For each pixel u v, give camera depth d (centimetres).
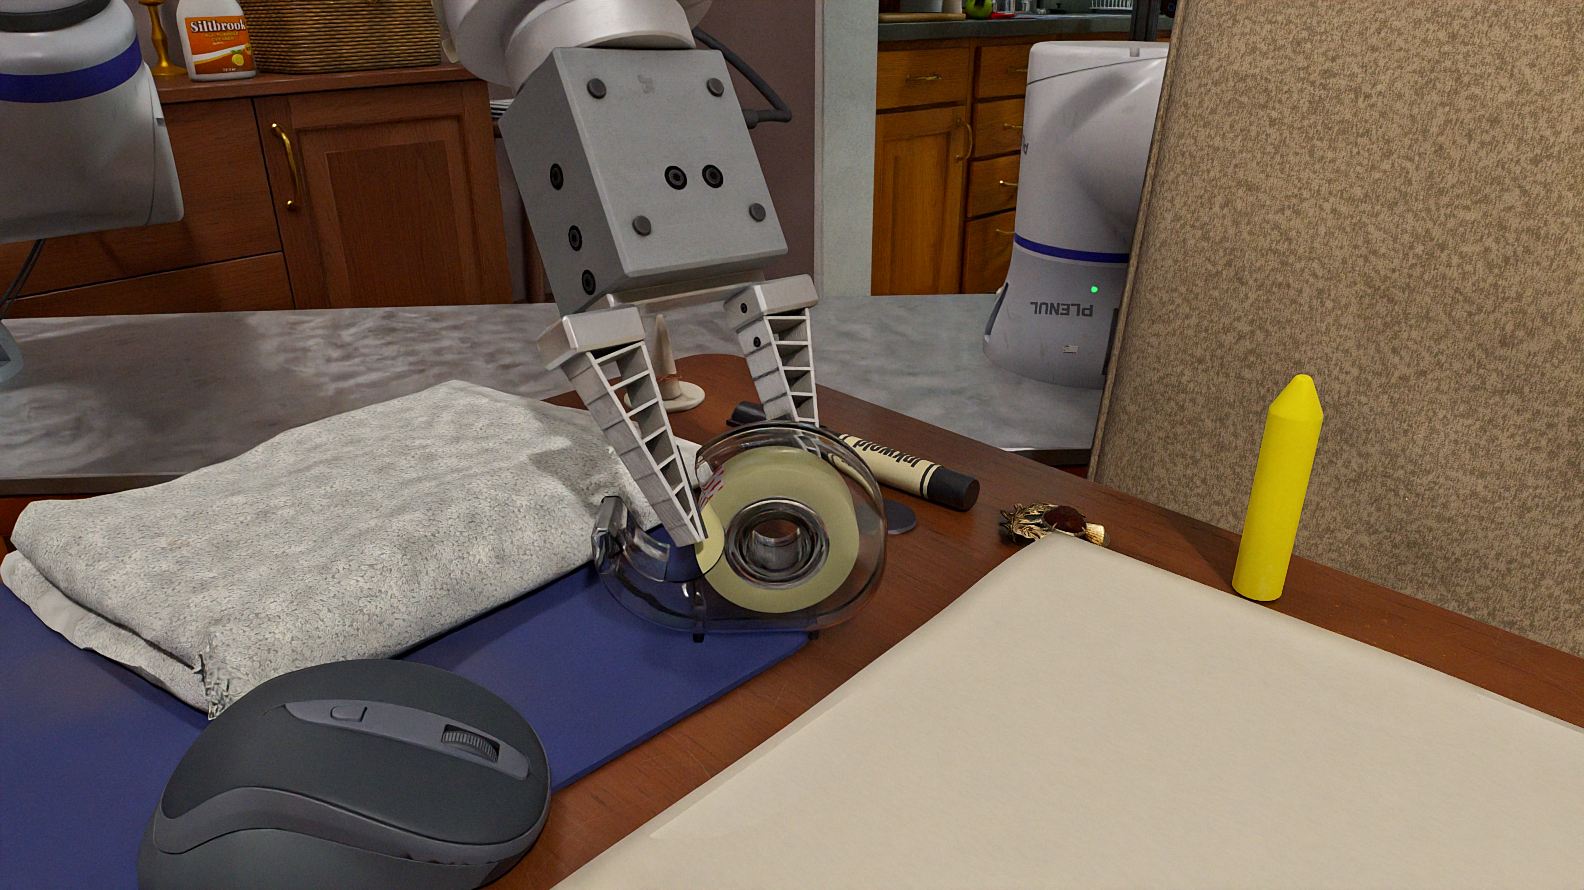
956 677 30.3
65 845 26.0
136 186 91.2
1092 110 80.9
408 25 179.1
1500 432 45.1
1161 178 55.5
